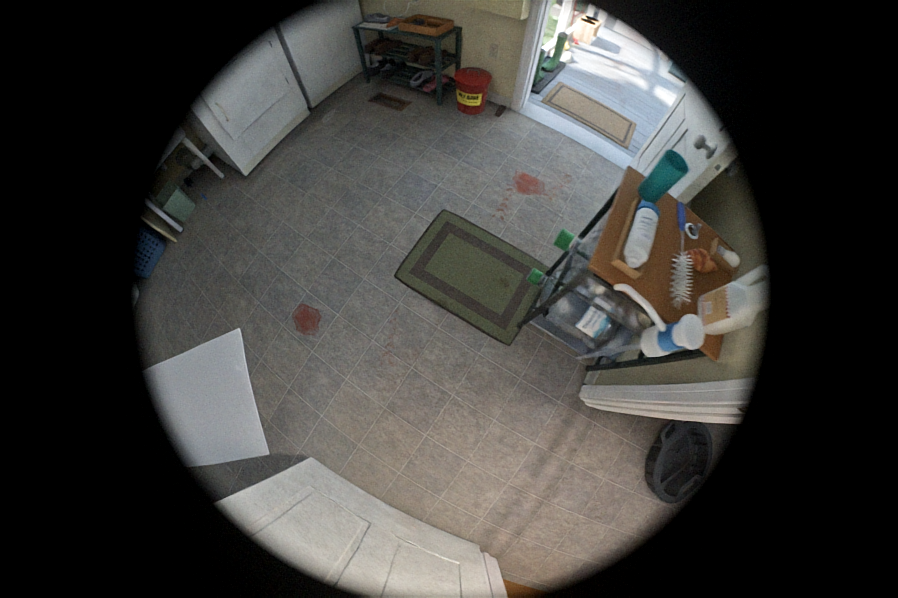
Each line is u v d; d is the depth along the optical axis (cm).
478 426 122.7
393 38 168.8
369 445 119.3
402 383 128.3
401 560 71.7
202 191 164.1
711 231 62.0
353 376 128.8
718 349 52.0
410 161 165.8
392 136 172.7
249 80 114.9
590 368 124.8
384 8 137.0
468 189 159.5
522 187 160.4
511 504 110.9
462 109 177.0
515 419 123.6
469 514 109.5
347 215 154.3
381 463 116.8
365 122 177.7
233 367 127.4
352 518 85.0
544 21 114.0
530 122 178.5
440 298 139.8
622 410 93.8
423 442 120.3
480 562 87.2
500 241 149.1
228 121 121.1
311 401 124.6
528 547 102.9
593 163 168.6
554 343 134.1
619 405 94.5
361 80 195.4
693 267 57.9
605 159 170.3
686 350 64.3
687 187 68.5
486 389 127.8
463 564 82.1
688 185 67.7
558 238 84.4
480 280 142.7
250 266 145.2
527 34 122.1
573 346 133.3
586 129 179.1
